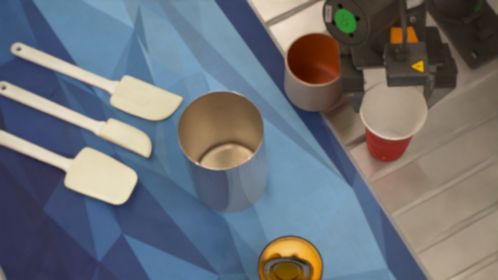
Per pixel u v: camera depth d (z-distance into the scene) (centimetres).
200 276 109.6
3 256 112.0
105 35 124.4
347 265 109.2
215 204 110.0
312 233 111.1
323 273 108.9
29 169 116.7
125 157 116.7
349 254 109.7
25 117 119.9
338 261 109.4
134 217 113.2
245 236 111.4
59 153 117.4
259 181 107.8
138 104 118.7
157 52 122.9
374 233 110.6
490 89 117.9
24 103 120.1
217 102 105.1
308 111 118.0
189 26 124.3
